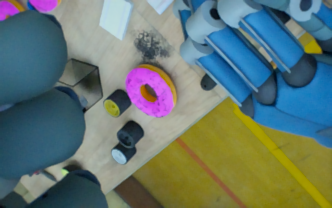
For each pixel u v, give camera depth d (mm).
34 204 136
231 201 2278
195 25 362
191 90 767
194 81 752
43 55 103
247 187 2145
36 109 125
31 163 127
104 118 965
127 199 2588
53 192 139
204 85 727
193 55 395
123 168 1035
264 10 332
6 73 101
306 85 342
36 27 104
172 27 713
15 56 100
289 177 1945
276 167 1958
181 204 2557
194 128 2129
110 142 1004
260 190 2103
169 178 2478
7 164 124
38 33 103
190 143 2207
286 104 362
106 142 1014
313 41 1515
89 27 829
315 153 1784
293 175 1923
